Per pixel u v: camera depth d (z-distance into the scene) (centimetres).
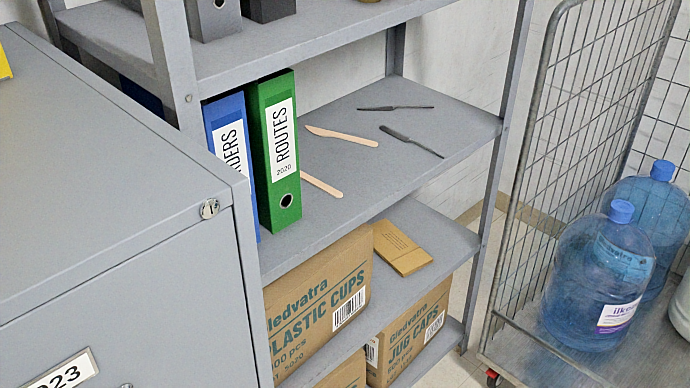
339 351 139.0
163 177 58.3
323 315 133.5
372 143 138.1
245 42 86.2
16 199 55.4
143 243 52.3
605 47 199.6
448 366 197.5
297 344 129.9
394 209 182.9
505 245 154.2
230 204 58.0
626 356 180.1
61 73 77.8
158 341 59.1
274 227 111.5
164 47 69.9
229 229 59.4
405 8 99.4
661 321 191.3
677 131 194.1
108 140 64.0
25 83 75.4
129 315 54.8
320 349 139.4
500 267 159.0
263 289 119.8
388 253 164.6
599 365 177.4
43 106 70.3
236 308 65.8
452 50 188.7
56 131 65.6
